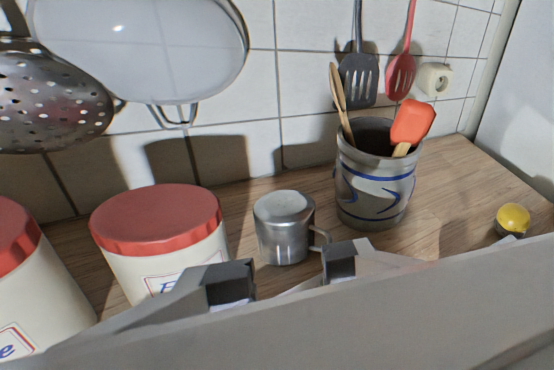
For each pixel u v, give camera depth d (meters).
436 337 0.051
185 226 0.306
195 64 0.333
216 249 0.342
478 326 0.054
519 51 0.797
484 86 0.886
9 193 0.332
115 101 0.352
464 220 0.627
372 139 0.533
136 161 0.396
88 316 0.299
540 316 0.058
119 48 0.288
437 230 0.580
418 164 0.721
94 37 0.276
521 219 0.610
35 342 0.255
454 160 0.788
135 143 0.386
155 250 0.290
